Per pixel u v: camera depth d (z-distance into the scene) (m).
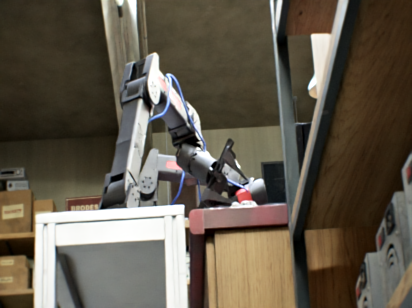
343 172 1.512
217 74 5.946
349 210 1.646
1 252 6.111
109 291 2.045
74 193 6.370
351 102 1.319
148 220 1.717
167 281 1.674
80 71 5.797
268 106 6.341
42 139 6.502
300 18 1.805
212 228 1.766
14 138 6.460
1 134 6.398
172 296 1.664
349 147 1.438
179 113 2.270
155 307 2.158
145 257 1.887
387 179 1.548
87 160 6.459
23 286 5.851
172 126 2.306
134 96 2.081
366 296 1.151
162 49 5.657
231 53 5.750
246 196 2.556
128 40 4.996
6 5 5.160
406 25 1.162
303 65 5.927
